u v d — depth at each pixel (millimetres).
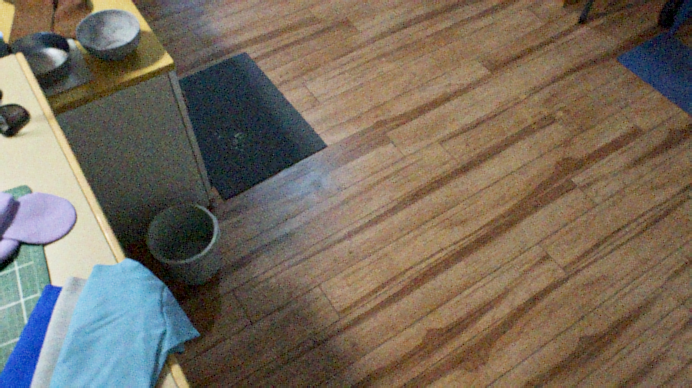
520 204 1735
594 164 1826
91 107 1224
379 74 2040
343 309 1535
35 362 669
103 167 1367
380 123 1910
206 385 1417
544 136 1889
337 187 1760
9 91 927
